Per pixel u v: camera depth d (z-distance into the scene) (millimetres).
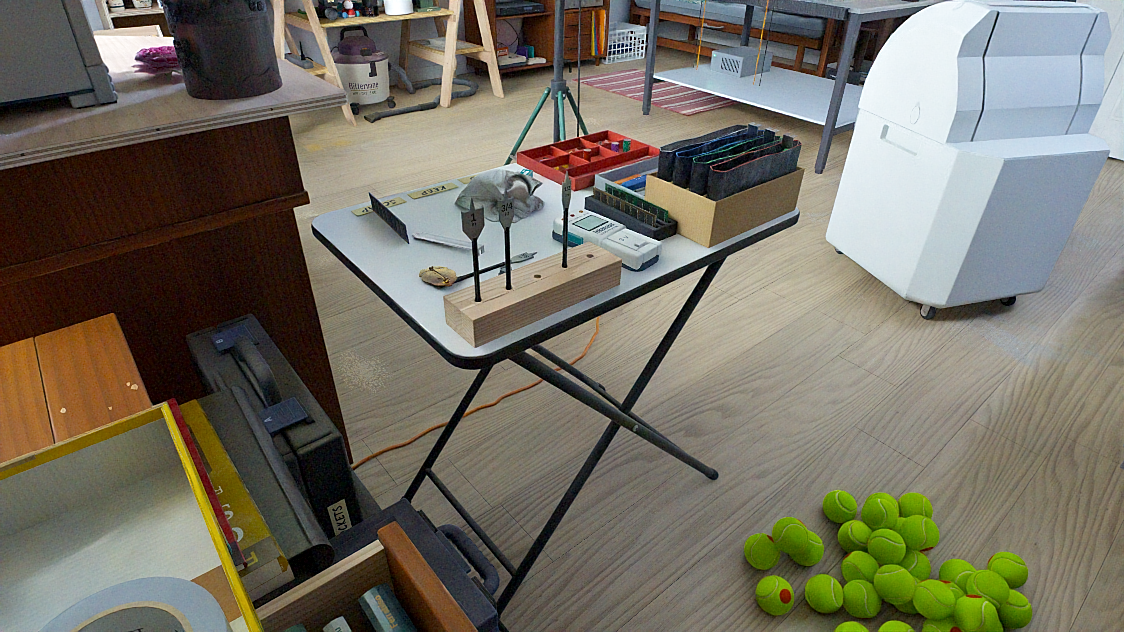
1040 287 1922
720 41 5701
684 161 890
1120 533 1277
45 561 448
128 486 509
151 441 506
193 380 1078
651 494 1353
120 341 681
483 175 992
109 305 939
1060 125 1752
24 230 828
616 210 945
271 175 1014
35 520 473
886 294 2070
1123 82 3152
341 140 3250
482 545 1237
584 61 4948
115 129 749
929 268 1808
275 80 900
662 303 1994
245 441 710
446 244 888
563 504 1058
